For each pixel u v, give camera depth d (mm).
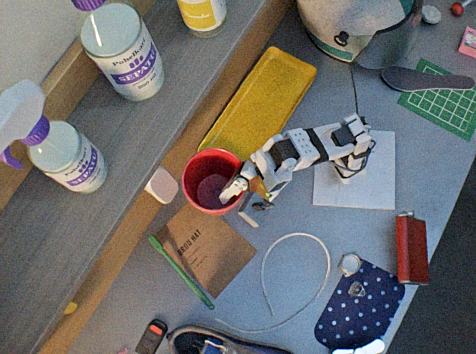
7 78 509
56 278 519
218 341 837
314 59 1157
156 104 603
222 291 951
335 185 1016
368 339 871
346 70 1138
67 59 570
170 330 924
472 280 1653
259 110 1109
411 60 1136
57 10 535
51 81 559
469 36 1113
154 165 572
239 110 1113
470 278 1657
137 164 571
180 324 928
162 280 968
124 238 930
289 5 1211
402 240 891
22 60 519
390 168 1022
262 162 731
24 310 505
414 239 917
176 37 642
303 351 889
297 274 954
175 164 1002
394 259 950
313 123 1089
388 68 1115
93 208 552
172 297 952
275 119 1097
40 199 561
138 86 567
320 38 1087
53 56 563
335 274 948
